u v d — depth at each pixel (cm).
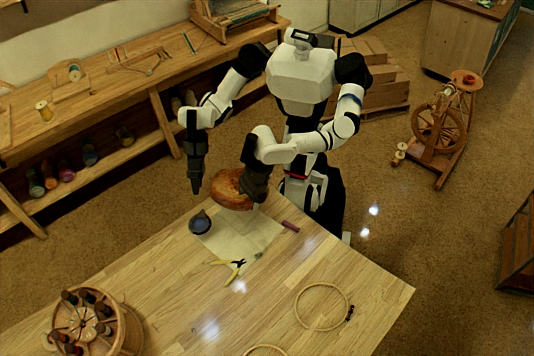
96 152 158.4
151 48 185.2
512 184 216.2
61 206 131.2
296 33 111.5
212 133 229.7
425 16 499.2
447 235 176.1
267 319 64.7
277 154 81.9
